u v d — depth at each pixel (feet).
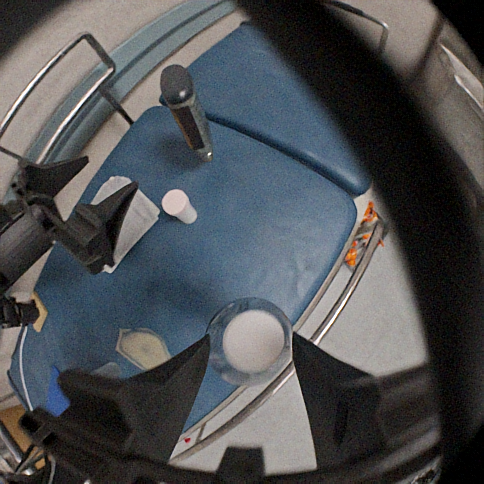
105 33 1.065
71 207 2.136
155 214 1.241
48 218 0.482
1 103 0.868
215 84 1.323
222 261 1.120
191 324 1.120
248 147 1.173
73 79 1.219
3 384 2.325
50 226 0.543
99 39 1.079
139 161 1.403
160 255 1.240
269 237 1.059
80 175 1.986
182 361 0.271
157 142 1.383
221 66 1.340
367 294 2.700
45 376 1.449
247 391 3.113
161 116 1.419
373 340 2.491
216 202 1.180
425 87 0.807
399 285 2.453
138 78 1.639
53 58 0.767
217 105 1.287
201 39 1.793
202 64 1.406
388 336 2.373
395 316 2.388
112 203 0.520
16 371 1.637
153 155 1.373
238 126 1.249
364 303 2.696
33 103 1.096
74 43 0.780
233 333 0.284
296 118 1.091
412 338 2.108
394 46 0.927
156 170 1.343
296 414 2.704
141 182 1.366
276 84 1.164
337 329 2.804
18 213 0.403
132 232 1.269
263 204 1.093
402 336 2.232
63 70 1.088
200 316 1.111
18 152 1.258
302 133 1.067
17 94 0.930
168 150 1.341
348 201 0.937
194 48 1.852
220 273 1.114
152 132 1.416
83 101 1.182
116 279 1.314
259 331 0.275
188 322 1.127
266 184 1.103
